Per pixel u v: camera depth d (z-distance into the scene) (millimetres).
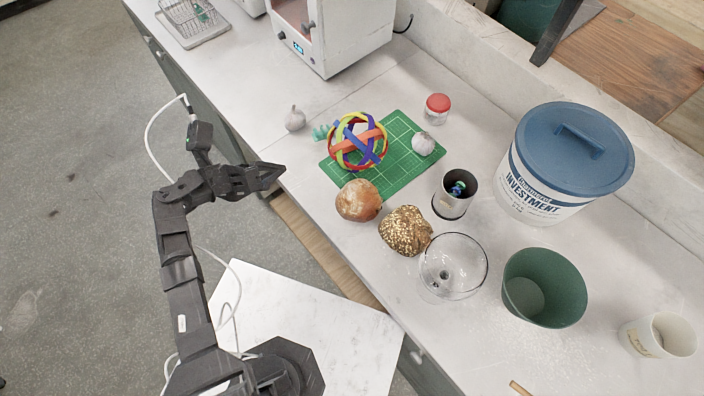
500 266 763
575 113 719
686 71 1018
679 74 1012
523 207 758
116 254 1714
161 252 494
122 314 1589
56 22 2457
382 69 1021
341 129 767
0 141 2010
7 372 1485
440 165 877
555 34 767
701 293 737
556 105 724
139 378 1475
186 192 547
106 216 1803
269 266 1687
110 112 2103
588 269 760
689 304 727
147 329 1561
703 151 751
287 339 842
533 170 657
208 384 412
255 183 571
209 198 592
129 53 2322
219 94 979
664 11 497
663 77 1007
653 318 665
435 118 904
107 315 1587
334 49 926
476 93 981
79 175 1910
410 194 841
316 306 884
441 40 994
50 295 1627
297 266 1687
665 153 736
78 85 2198
